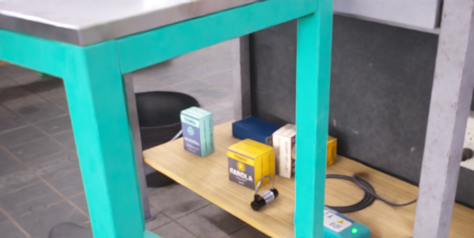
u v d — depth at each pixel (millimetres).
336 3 802
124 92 1039
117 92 469
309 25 709
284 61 1588
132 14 462
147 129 1626
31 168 1893
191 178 1404
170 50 508
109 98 464
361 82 1407
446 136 741
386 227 1198
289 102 1630
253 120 1631
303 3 662
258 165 1321
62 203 1684
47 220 1600
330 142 1418
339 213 1171
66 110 2372
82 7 489
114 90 466
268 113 1717
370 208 1267
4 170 1884
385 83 1353
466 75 704
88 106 455
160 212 1632
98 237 531
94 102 453
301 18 712
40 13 469
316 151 787
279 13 628
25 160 1948
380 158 1445
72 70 449
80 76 445
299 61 740
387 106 1372
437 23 705
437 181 776
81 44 429
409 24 726
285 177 1404
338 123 1513
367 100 1412
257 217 1238
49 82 2708
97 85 451
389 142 1405
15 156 1977
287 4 636
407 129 1351
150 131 1633
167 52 505
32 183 1798
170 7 492
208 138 1506
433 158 768
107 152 478
